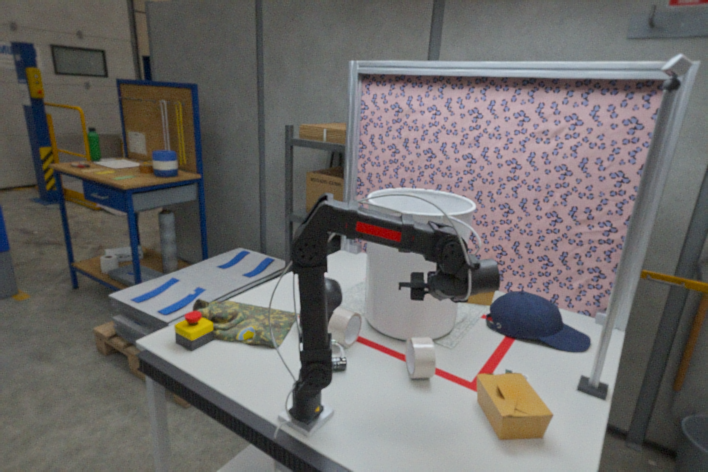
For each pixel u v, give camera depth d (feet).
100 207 16.853
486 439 2.894
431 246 2.583
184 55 10.241
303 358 2.754
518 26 6.214
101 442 6.229
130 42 21.932
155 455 4.138
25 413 6.703
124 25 21.540
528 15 6.115
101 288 10.693
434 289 2.684
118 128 22.313
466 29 6.611
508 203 4.799
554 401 3.292
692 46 5.253
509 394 3.002
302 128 6.933
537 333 3.989
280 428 2.904
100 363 7.916
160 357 3.596
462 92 4.803
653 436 6.477
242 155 9.937
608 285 4.434
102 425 6.527
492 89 4.622
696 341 5.838
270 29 8.669
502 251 4.960
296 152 9.025
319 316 2.680
